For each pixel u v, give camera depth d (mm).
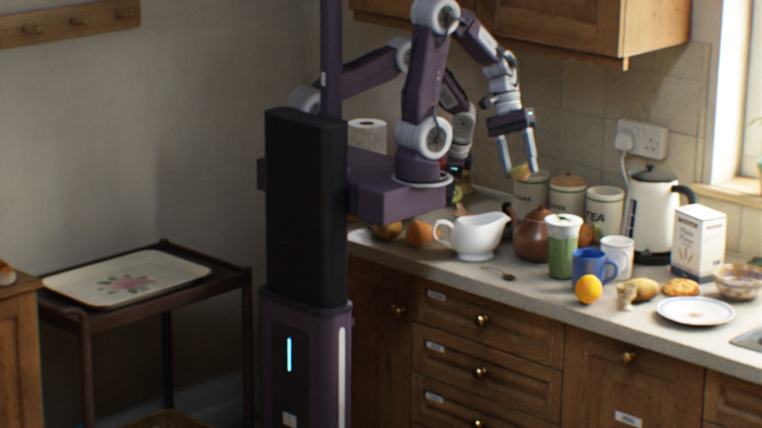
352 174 4037
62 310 4328
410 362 4466
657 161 4501
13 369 4258
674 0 4259
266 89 5307
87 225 4898
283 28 5305
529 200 4632
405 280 4414
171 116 5044
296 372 4079
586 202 4498
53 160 4760
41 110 4693
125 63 4874
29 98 4655
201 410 5390
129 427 4973
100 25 4759
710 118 4365
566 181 4544
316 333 4002
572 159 4701
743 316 3950
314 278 3987
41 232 4782
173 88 5027
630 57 4491
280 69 5333
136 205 5018
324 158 3882
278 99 5354
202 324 5319
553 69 4681
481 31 3996
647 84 4471
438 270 4266
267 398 4180
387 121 5186
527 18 4307
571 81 4646
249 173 5330
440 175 4035
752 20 4376
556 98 4695
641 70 4475
